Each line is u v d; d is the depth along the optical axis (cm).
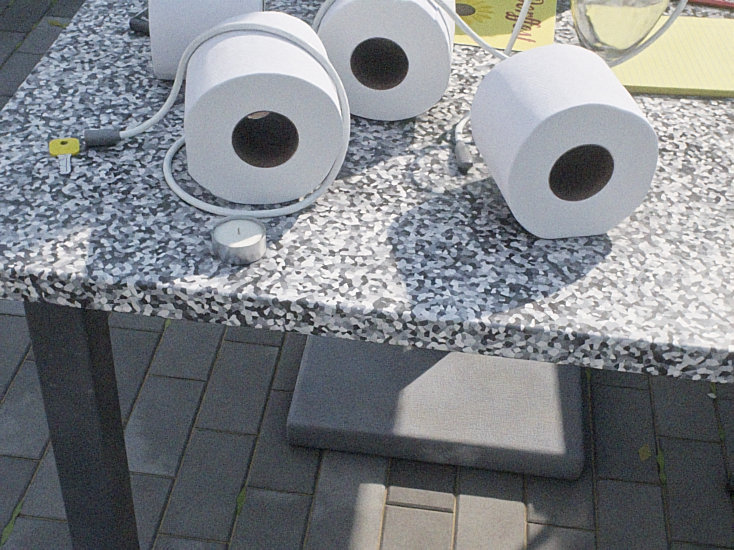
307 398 161.0
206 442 160.7
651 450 163.4
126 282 72.8
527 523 152.1
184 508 151.0
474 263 76.0
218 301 72.7
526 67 76.9
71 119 88.7
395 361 168.2
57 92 92.0
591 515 153.2
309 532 148.8
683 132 91.5
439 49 85.6
